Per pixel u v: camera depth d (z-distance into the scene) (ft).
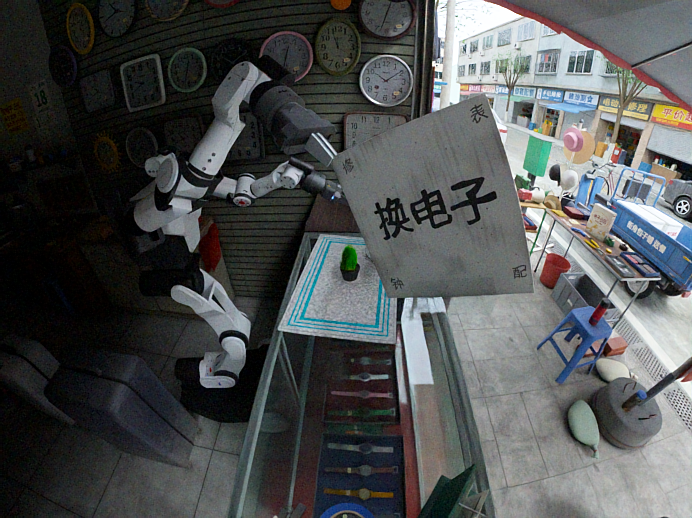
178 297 3.183
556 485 3.226
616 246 5.682
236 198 3.511
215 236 5.955
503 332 6.468
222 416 4.255
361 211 1.527
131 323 6.437
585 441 3.636
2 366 2.575
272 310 7.213
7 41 3.211
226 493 3.410
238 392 4.590
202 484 3.466
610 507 2.650
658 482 2.697
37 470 2.802
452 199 1.182
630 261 4.926
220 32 3.820
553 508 2.917
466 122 0.973
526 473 3.537
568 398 4.646
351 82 4.488
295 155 5.316
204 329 6.521
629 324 6.188
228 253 6.747
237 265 6.957
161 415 3.135
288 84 1.535
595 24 3.311
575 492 3.033
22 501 2.314
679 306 6.561
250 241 6.522
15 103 4.114
